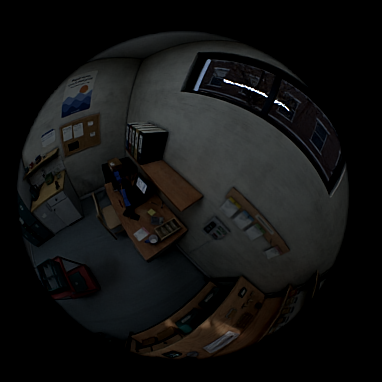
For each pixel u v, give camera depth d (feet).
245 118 1.329
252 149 1.530
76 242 3.510
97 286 2.369
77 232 3.902
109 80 1.682
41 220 1.544
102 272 3.281
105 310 1.695
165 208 4.367
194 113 1.970
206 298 3.283
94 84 1.298
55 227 2.695
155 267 4.557
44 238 1.692
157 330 1.579
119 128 4.444
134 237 3.187
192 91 1.769
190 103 1.882
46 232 1.917
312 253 0.749
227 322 1.246
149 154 2.919
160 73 1.727
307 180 0.878
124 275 3.702
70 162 3.245
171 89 1.935
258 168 1.592
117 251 4.413
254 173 1.688
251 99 5.429
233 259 2.910
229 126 1.626
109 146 4.795
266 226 1.758
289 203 1.293
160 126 2.899
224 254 3.143
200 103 1.735
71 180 3.867
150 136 2.458
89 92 1.491
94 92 1.709
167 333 1.372
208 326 1.180
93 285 2.219
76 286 1.545
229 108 1.418
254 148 1.494
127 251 4.632
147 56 1.226
